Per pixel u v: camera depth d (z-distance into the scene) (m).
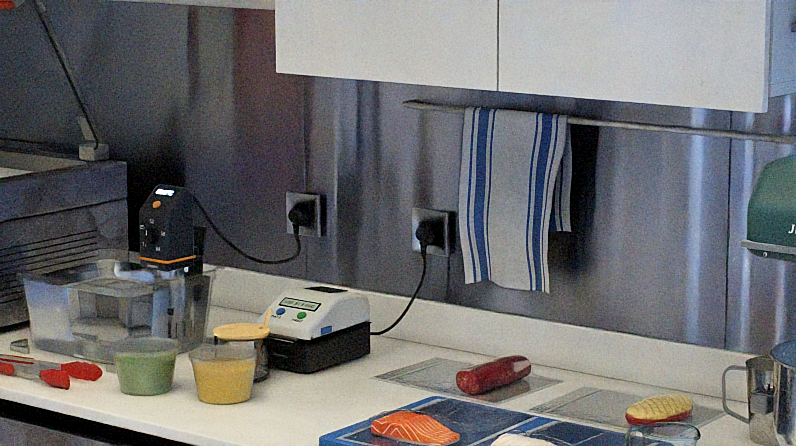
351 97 3.614
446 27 3.041
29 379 3.351
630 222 3.284
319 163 3.685
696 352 3.230
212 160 3.854
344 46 3.171
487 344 3.492
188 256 3.538
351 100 3.615
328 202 3.686
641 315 3.298
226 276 3.862
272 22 3.705
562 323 3.394
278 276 3.784
